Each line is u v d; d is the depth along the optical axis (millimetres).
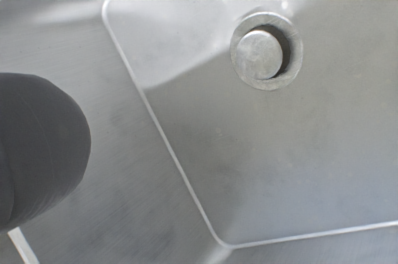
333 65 539
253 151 654
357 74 527
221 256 740
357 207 597
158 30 662
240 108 637
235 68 613
